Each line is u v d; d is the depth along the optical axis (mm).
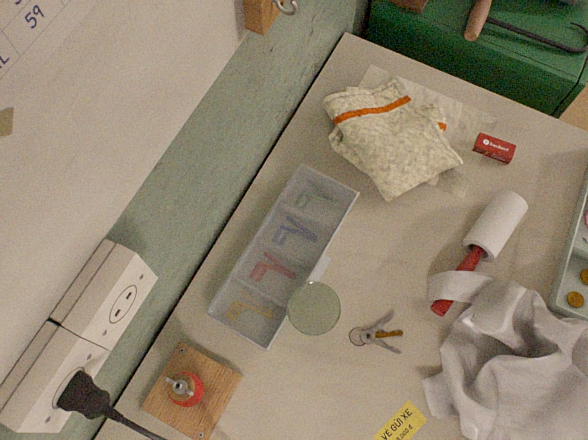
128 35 399
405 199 846
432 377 728
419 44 1062
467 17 1012
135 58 420
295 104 903
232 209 840
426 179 840
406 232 825
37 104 344
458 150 879
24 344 458
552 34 997
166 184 576
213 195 729
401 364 750
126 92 430
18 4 296
